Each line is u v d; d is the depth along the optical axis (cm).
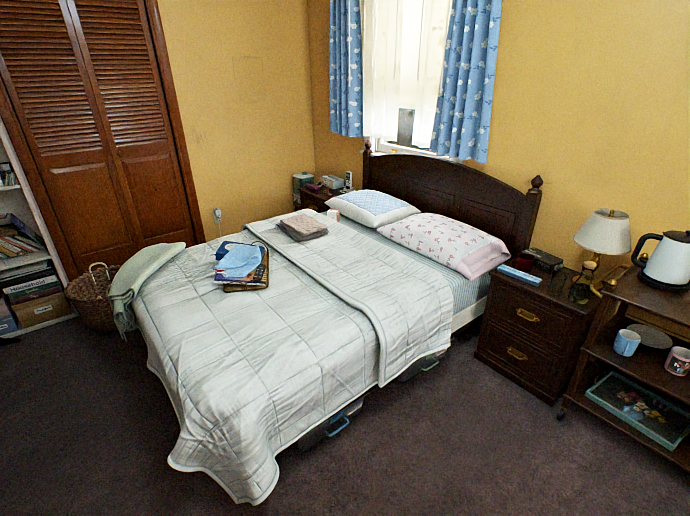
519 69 200.2
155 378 218.8
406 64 258.1
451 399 202.8
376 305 168.4
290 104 344.9
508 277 196.8
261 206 364.9
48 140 250.1
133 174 288.6
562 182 199.8
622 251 168.9
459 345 241.3
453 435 183.2
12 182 225.5
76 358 234.5
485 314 215.1
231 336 158.4
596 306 173.7
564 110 188.9
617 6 161.0
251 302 180.1
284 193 375.7
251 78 314.6
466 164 243.1
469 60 204.5
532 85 197.4
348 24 261.6
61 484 163.9
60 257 274.7
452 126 218.8
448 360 229.3
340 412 175.3
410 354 182.0
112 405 201.7
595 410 175.1
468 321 225.1
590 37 171.7
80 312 244.4
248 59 307.6
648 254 178.6
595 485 160.9
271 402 139.6
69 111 252.0
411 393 206.8
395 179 290.7
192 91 290.5
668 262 152.2
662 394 183.0
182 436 136.8
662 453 155.7
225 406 133.3
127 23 254.4
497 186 223.9
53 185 260.4
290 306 176.1
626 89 166.9
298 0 315.2
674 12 148.0
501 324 208.3
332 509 153.5
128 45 258.7
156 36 262.8
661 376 154.0
